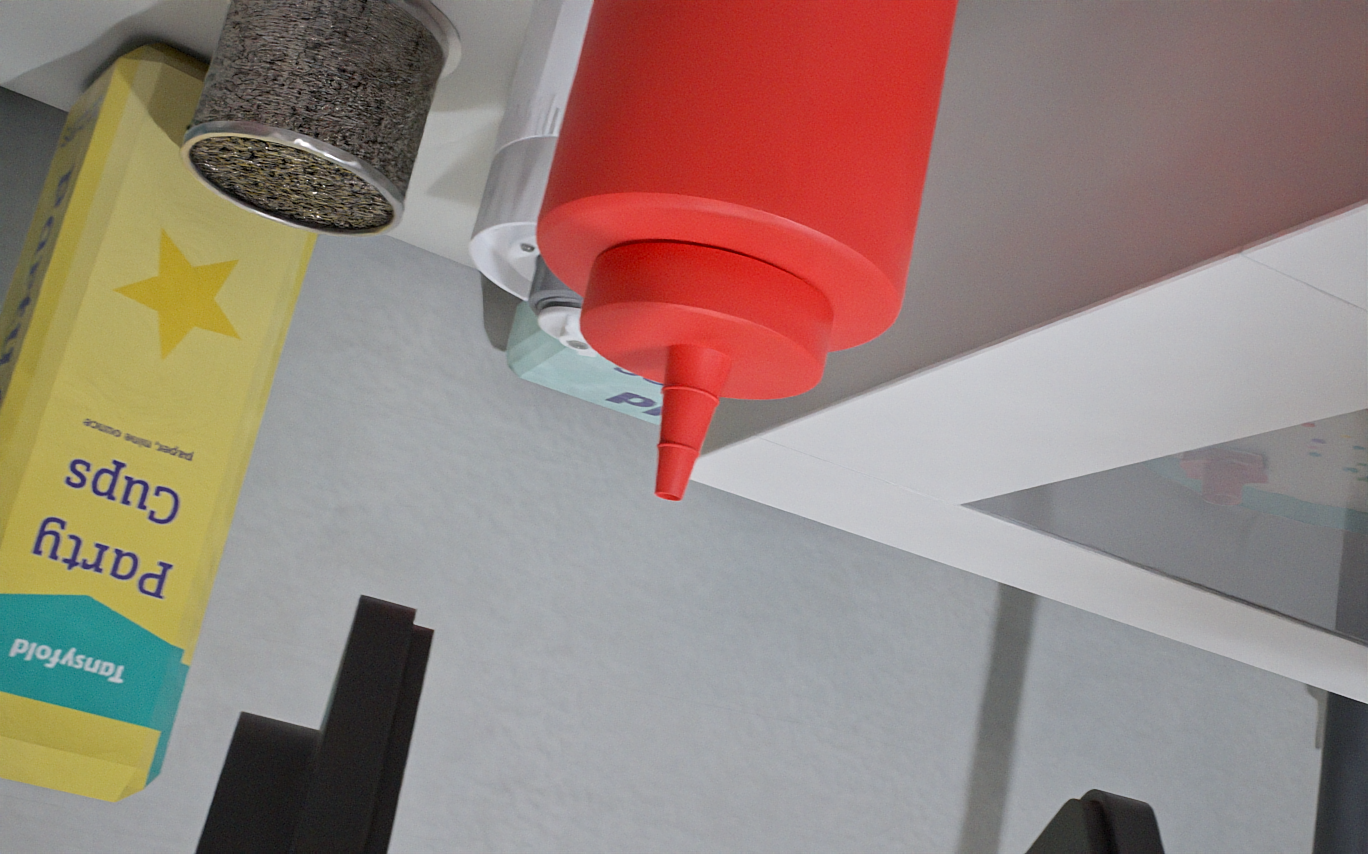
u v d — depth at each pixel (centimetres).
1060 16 34.4
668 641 75.7
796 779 77.8
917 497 43.4
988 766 83.0
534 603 72.9
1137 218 29.6
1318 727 94.2
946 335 34.7
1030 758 84.3
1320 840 60.3
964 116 37.1
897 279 22.9
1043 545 45.3
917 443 38.9
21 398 52.0
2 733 49.9
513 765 71.3
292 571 68.2
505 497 73.1
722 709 76.5
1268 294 27.1
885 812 79.8
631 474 76.2
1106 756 86.6
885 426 38.2
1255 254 25.9
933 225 36.8
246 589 67.2
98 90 56.7
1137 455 36.3
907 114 23.0
